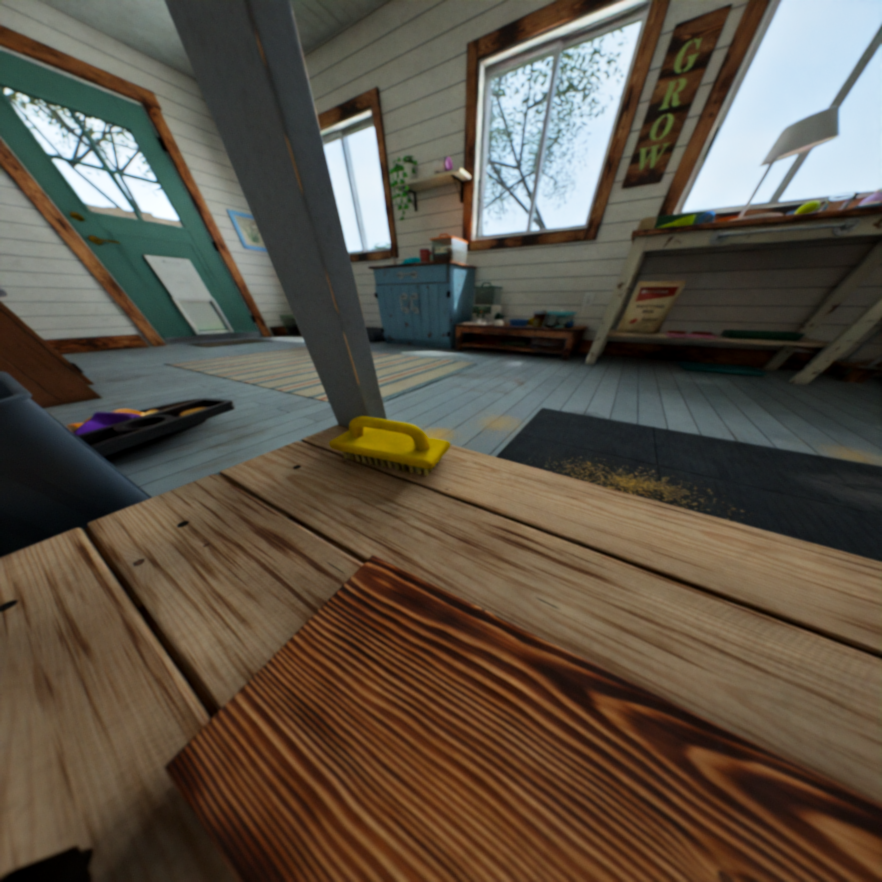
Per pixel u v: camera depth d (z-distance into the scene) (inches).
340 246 10.15
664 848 3.62
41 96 63.29
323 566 8.12
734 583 7.70
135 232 82.07
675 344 73.21
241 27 6.52
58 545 8.78
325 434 16.35
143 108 74.93
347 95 73.22
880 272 51.08
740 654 6.14
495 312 83.84
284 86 7.23
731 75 45.63
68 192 70.76
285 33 6.86
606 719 4.75
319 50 70.05
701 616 6.89
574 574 7.94
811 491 22.16
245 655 6.06
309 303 11.60
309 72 74.04
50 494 9.91
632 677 5.75
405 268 80.72
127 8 61.13
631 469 24.97
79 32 64.03
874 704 5.38
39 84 62.68
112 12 61.99
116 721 5.10
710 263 60.77
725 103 47.82
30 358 36.62
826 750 4.82
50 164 67.38
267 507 10.47
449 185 75.01
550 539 9.12
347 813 3.86
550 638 6.41
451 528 9.55
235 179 95.25
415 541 9.02
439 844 3.64
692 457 27.04
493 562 8.30
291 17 6.84
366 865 3.50
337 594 6.77
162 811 4.20
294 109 7.57
